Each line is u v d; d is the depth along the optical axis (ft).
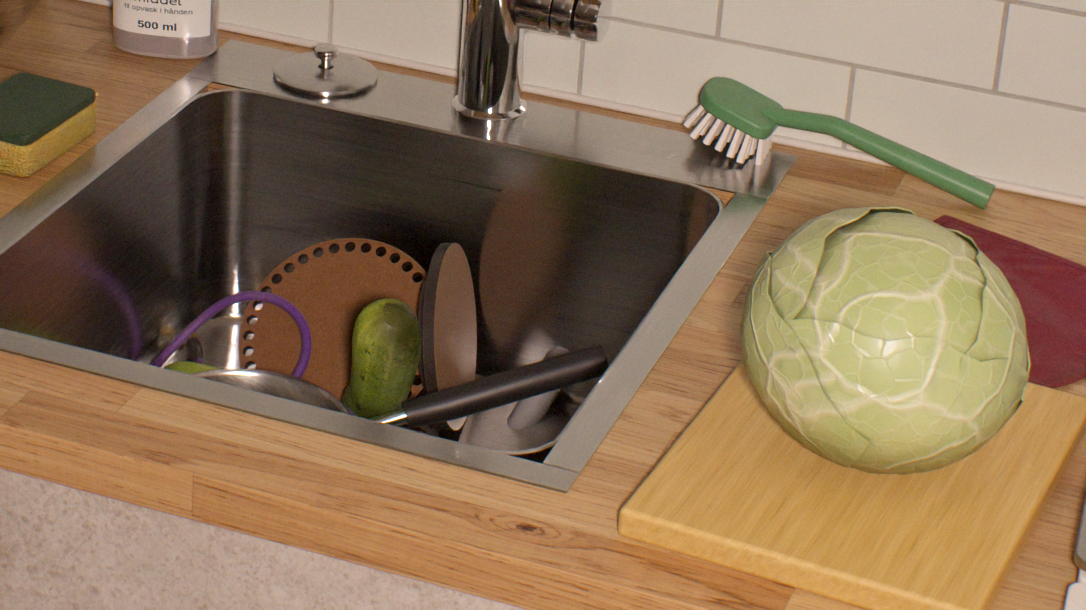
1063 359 5.735
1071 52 6.325
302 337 6.529
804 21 6.539
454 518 5.066
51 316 6.182
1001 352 5.024
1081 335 5.836
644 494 5.063
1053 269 6.112
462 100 6.684
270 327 6.603
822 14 6.517
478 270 6.686
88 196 6.265
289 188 6.812
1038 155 6.437
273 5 7.057
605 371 5.590
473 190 6.627
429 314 6.303
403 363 6.006
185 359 6.768
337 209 6.780
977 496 5.117
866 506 5.065
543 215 6.579
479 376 6.759
